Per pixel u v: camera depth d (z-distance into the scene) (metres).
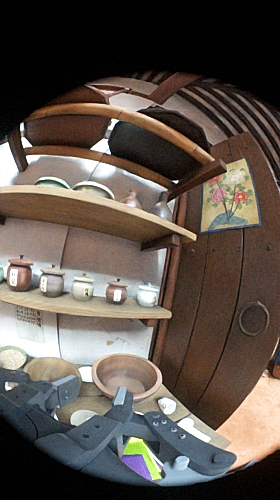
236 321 0.347
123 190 0.512
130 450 0.095
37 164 0.233
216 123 0.980
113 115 0.128
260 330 0.251
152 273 0.638
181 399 0.433
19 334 0.294
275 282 0.261
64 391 0.052
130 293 0.588
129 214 0.289
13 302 0.186
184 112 0.638
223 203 0.429
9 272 0.194
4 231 0.230
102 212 0.286
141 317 0.396
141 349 0.643
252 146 0.251
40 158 0.227
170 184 0.500
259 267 0.308
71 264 0.441
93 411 0.217
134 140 0.282
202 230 0.517
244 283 0.346
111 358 0.439
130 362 0.471
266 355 0.234
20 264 0.218
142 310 0.414
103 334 0.531
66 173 0.341
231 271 0.392
